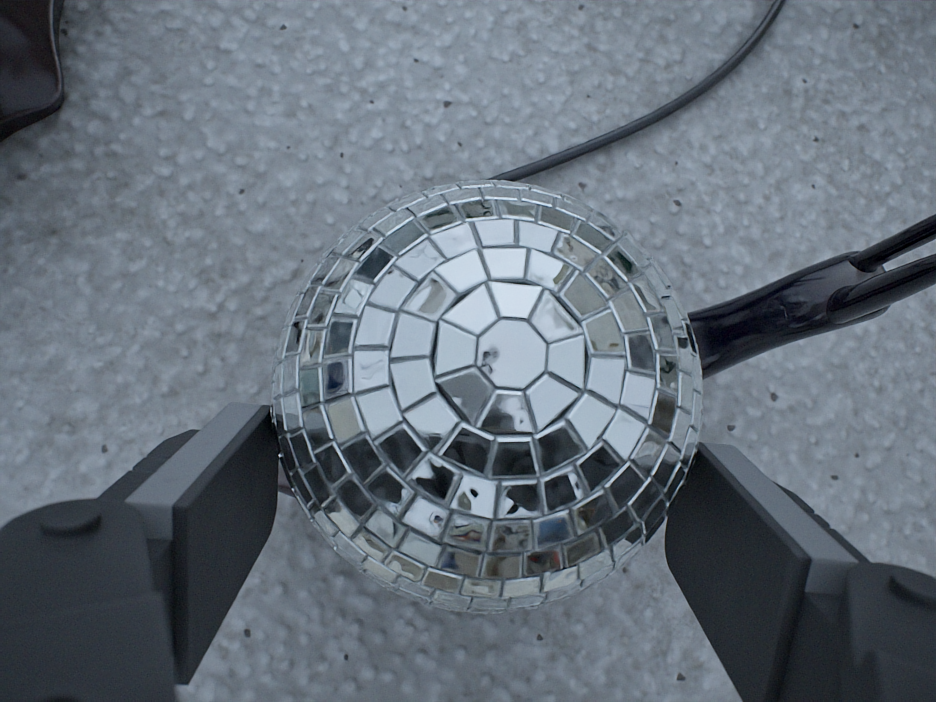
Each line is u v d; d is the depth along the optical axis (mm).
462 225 82
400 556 82
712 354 146
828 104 198
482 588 83
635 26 195
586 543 81
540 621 156
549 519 77
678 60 194
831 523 170
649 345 81
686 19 198
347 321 81
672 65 194
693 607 97
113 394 154
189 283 162
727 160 189
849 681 53
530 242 81
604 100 188
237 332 161
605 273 82
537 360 74
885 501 173
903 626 59
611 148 185
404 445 76
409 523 78
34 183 162
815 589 72
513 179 174
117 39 173
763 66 198
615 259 84
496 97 184
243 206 168
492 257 79
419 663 150
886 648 55
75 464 150
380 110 178
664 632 159
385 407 76
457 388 74
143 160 167
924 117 202
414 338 76
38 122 165
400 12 186
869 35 206
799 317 130
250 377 159
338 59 180
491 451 74
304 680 146
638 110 189
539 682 153
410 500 77
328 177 172
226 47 176
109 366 155
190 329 159
